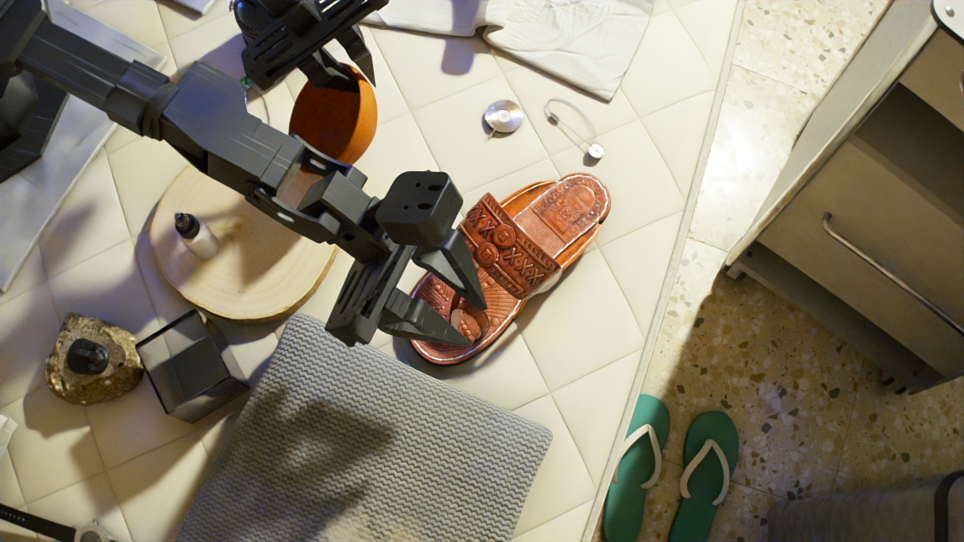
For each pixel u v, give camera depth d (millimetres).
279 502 725
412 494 729
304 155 623
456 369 850
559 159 918
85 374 804
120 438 827
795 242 1192
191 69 600
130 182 913
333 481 734
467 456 739
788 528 1235
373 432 745
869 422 1396
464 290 699
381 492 730
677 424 1401
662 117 934
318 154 615
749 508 1356
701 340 1444
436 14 969
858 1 1667
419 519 723
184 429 831
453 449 741
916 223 946
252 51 760
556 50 955
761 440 1390
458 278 700
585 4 973
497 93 942
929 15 681
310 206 602
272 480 731
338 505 728
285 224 613
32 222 889
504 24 922
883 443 1384
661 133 928
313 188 623
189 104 586
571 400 841
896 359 1314
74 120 928
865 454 1379
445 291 863
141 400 839
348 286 650
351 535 718
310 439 742
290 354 769
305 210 611
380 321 652
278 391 757
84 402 824
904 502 855
